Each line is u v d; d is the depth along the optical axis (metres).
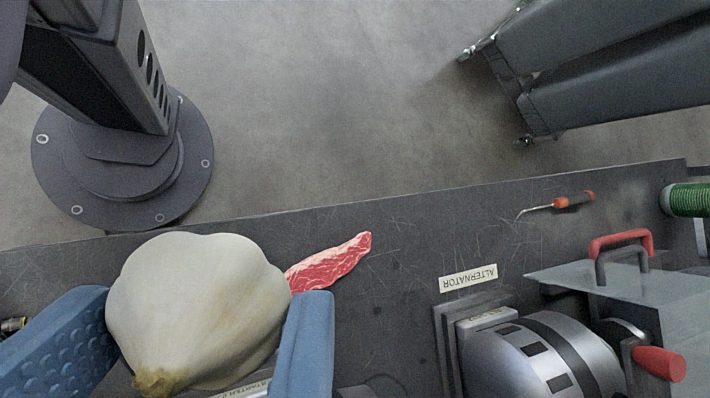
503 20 1.494
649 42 1.094
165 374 0.074
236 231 0.404
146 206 1.039
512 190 0.558
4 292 0.328
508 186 0.556
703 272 0.540
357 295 0.455
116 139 0.923
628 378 0.349
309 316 0.084
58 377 0.081
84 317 0.087
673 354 0.322
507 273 0.547
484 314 0.499
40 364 0.076
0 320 0.316
